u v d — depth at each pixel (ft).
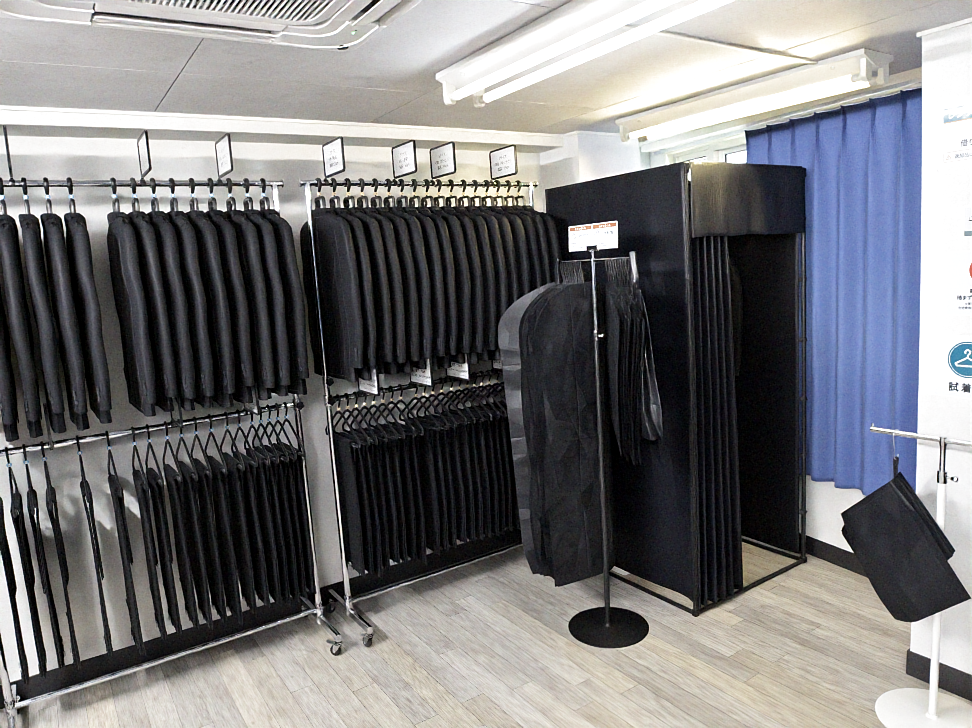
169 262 8.351
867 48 8.300
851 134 10.668
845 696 8.493
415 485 11.132
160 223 8.559
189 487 9.282
